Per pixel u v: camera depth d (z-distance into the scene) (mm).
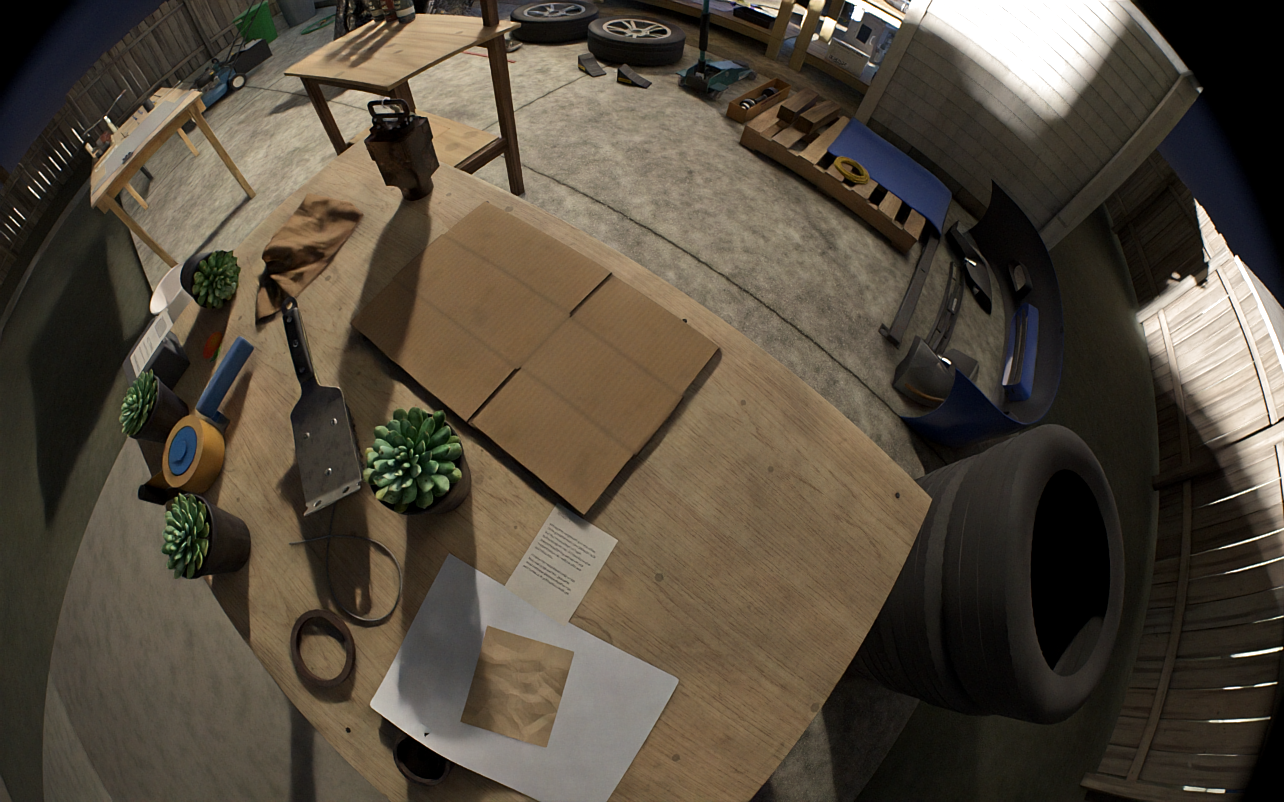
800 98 1603
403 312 540
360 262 569
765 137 1614
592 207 1574
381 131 459
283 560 468
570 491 493
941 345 1508
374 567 473
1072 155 886
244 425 506
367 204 600
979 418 1074
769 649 466
